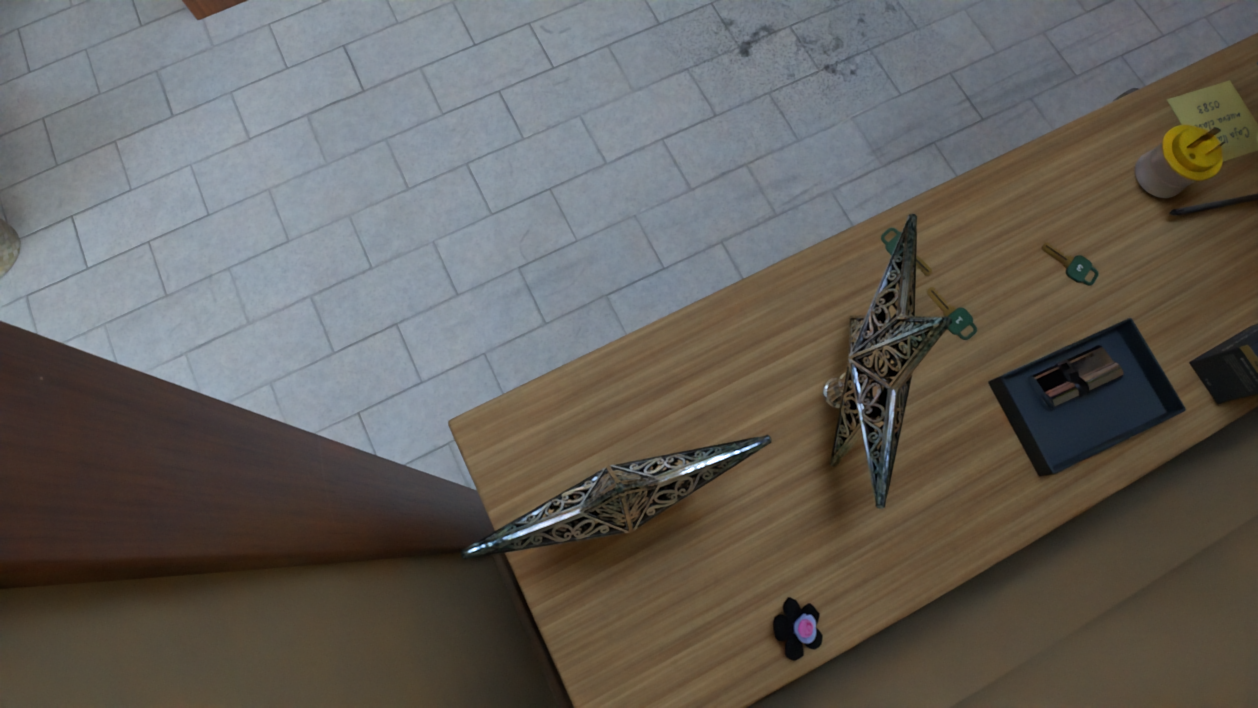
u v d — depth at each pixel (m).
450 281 1.089
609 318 1.077
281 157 1.141
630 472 0.450
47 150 1.139
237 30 1.204
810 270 0.621
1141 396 0.592
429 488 0.691
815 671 0.602
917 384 0.595
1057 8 1.241
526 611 0.898
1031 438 0.566
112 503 0.226
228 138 1.149
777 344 0.603
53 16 1.208
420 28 1.209
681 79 1.189
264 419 0.379
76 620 0.205
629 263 1.101
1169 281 0.623
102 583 0.222
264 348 1.057
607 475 0.432
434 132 1.156
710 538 0.560
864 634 0.543
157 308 1.071
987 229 0.634
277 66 1.185
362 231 1.109
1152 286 0.622
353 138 1.151
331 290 1.083
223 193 1.123
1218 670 0.309
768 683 0.533
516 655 0.776
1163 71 1.211
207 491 0.288
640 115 1.170
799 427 0.584
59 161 1.134
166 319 1.067
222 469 0.309
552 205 1.125
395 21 1.212
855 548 0.560
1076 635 0.416
